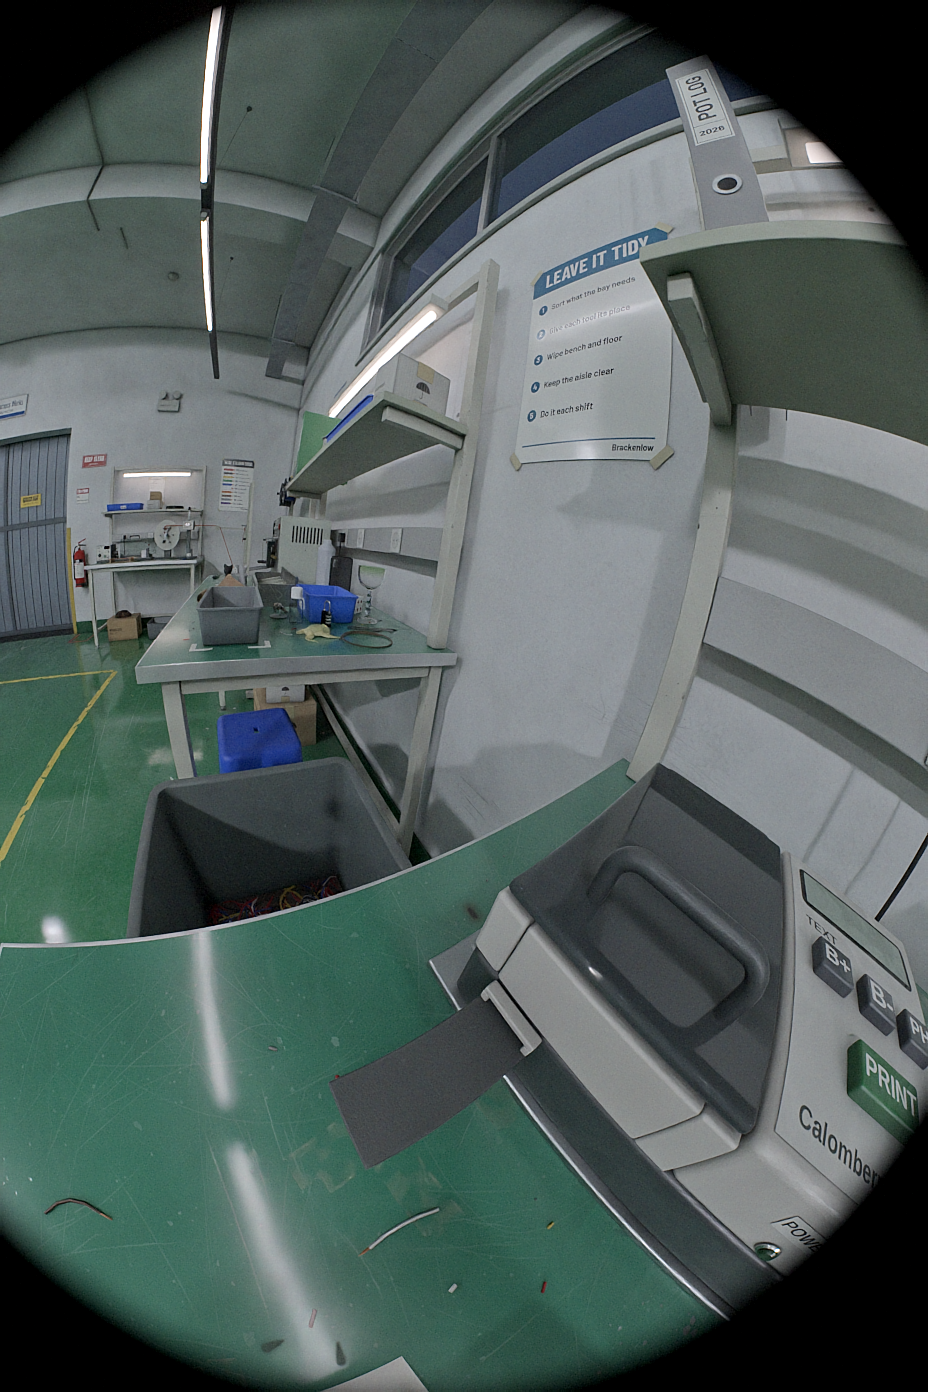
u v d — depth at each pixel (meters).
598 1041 0.068
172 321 1.780
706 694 0.351
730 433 0.210
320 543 1.415
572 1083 0.074
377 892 0.207
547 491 0.566
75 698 1.532
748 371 0.137
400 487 1.082
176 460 2.632
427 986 0.152
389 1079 0.079
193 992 0.113
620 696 0.482
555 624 0.592
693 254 0.072
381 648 0.745
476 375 0.581
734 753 0.313
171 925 0.345
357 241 1.130
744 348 0.118
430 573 0.957
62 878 0.622
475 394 0.601
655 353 0.303
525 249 0.429
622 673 0.476
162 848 0.399
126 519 2.541
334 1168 0.062
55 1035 0.052
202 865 0.535
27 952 0.072
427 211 0.778
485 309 0.510
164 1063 0.076
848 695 0.139
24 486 1.657
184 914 0.419
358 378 1.055
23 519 1.792
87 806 0.920
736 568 0.292
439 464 0.869
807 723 0.217
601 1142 0.054
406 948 0.173
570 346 0.434
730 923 0.057
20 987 0.055
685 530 0.350
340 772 0.644
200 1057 0.086
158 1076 0.069
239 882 0.598
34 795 0.805
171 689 0.507
